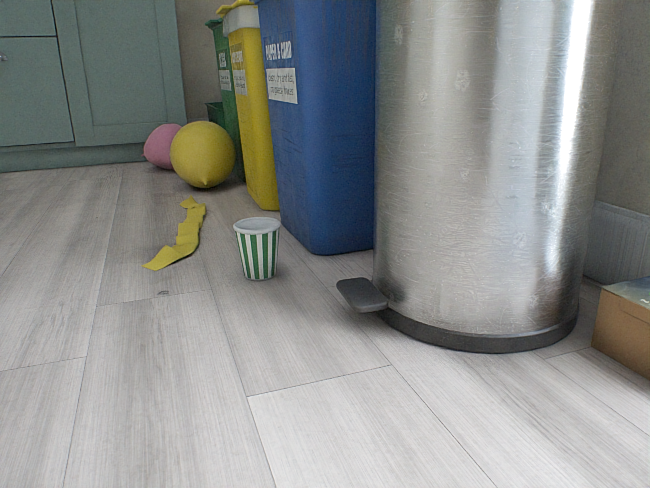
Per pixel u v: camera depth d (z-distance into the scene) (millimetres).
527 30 493
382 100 620
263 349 635
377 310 657
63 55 1745
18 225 1178
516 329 606
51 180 1675
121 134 1890
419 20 534
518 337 606
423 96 554
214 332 679
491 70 510
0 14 1644
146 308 751
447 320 618
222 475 437
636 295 574
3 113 1737
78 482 429
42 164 1874
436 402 528
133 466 447
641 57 693
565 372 574
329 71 820
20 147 1806
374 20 817
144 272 886
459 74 523
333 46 808
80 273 886
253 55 1109
